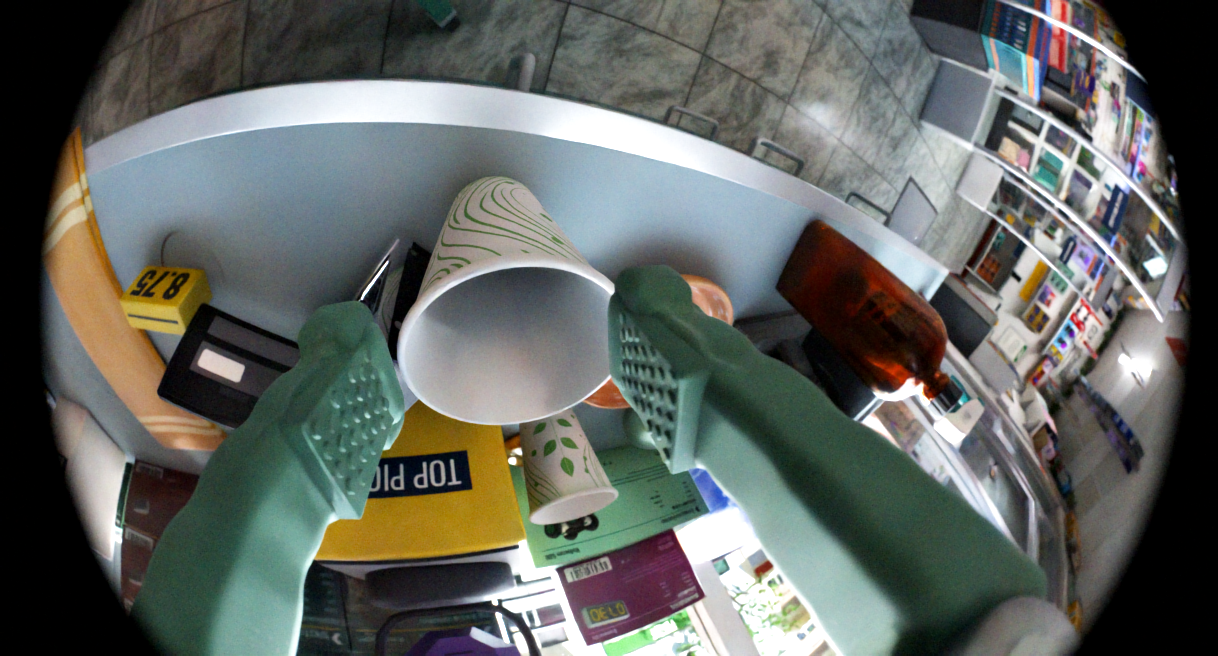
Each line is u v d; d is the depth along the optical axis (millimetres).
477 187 147
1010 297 2730
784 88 735
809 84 744
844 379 332
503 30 466
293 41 288
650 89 647
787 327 358
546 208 188
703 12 544
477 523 179
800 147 895
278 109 87
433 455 207
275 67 298
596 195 195
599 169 184
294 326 161
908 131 1012
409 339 91
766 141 358
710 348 57
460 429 231
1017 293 2610
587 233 210
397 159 136
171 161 57
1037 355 2242
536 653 165
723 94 705
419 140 135
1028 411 1600
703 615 435
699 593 319
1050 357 1946
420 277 147
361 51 377
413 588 141
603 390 314
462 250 92
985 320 2129
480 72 506
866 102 843
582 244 215
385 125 122
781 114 792
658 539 375
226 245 107
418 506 175
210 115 63
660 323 64
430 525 168
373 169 133
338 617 180
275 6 215
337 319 52
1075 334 1543
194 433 146
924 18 555
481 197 131
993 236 2942
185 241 86
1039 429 1233
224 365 103
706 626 423
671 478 442
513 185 154
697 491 435
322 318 51
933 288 723
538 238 100
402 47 411
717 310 292
